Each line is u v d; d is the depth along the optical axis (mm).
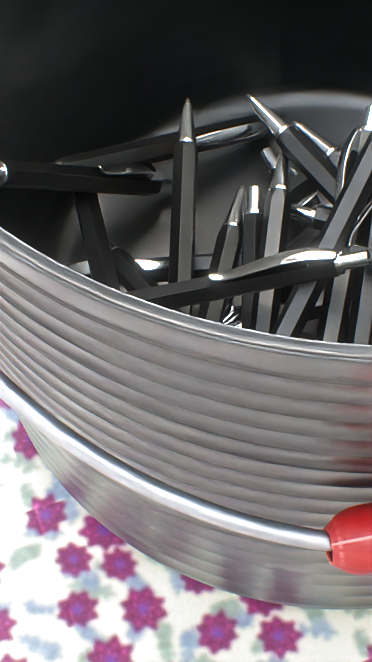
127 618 658
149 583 666
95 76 739
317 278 656
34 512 682
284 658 650
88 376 522
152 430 534
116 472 521
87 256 691
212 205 761
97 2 717
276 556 602
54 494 687
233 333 455
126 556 672
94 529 679
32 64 702
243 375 473
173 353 475
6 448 698
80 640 653
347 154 687
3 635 654
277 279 660
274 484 541
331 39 773
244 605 661
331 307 667
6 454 697
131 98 762
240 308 706
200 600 662
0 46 678
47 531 678
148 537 636
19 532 678
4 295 513
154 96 769
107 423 550
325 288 674
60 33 710
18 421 705
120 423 543
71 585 665
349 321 669
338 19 766
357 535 524
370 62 780
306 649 652
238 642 653
